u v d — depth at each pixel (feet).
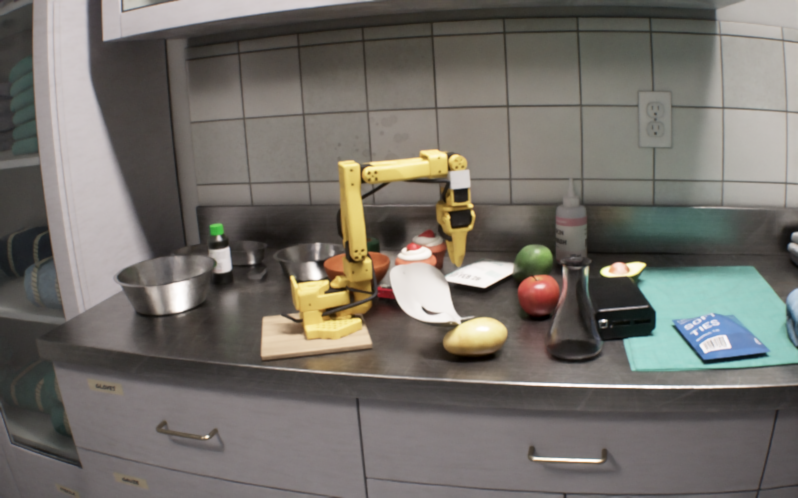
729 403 2.656
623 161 4.494
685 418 2.813
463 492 3.193
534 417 2.994
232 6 3.802
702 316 3.162
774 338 3.017
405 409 3.148
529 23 4.411
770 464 2.756
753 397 2.620
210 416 3.465
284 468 3.430
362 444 3.293
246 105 5.082
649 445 2.889
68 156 4.112
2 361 4.702
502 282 4.179
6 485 5.204
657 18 4.177
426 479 3.225
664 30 4.186
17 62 3.930
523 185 4.716
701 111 4.261
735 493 2.840
